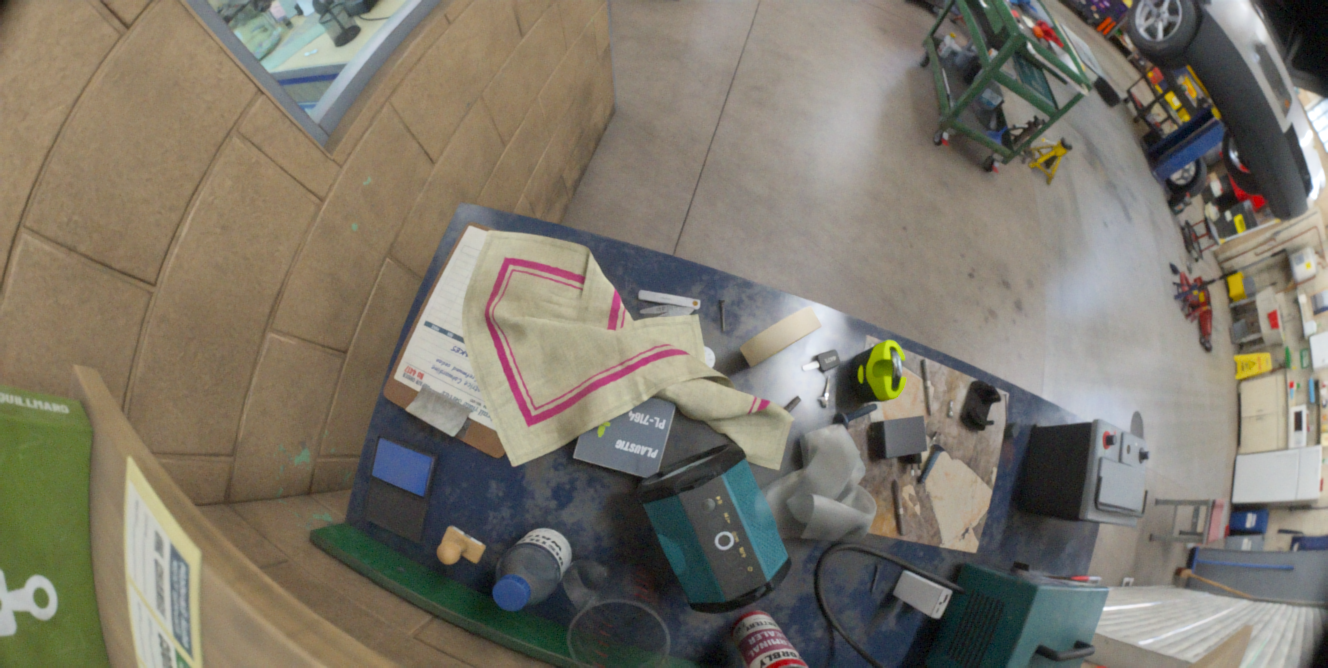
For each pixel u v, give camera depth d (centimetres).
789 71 174.7
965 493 55.3
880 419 57.8
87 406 8.5
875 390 52.5
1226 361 146.5
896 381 49.2
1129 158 183.0
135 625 6.4
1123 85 214.7
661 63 174.4
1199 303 139.9
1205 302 130.6
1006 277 154.7
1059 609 33.6
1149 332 150.7
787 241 155.9
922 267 154.6
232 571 8.5
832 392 58.9
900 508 54.2
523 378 58.7
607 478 56.7
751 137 165.4
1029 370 146.2
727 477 42.5
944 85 157.5
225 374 38.2
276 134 34.9
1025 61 110.8
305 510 54.0
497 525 55.3
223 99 24.8
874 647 51.0
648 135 165.2
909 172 164.0
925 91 176.3
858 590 53.1
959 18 188.4
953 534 54.0
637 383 55.5
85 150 10.2
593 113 144.4
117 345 20.4
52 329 11.1
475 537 54.9
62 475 5.8
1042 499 49.4
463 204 64.8
